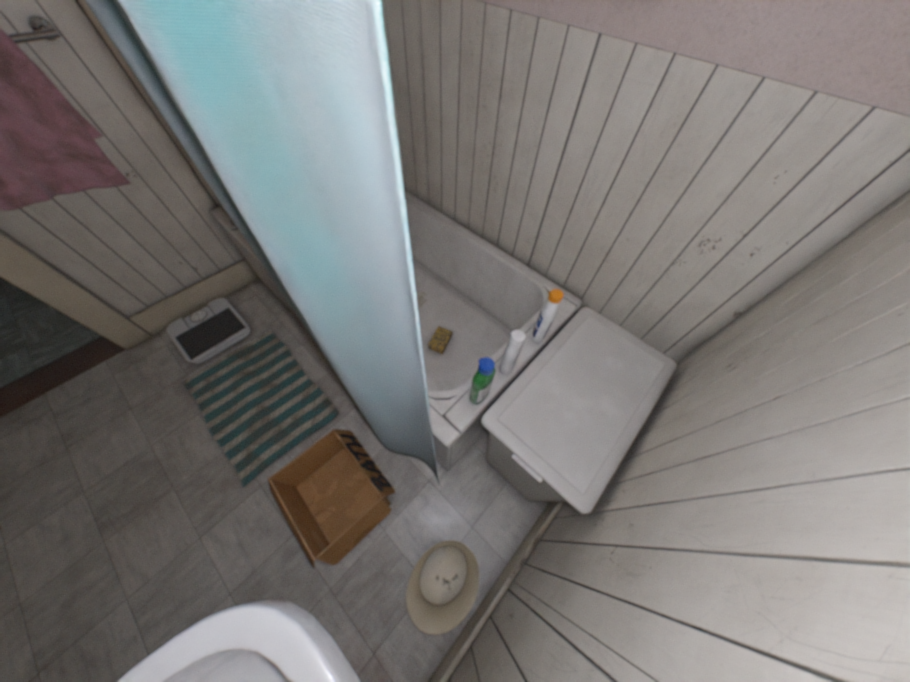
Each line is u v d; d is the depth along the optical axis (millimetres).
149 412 1296
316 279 343
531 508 1154
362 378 555
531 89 841
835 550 244
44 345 1450
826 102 529
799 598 242
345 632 949
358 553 1059
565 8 689
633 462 751
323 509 1122
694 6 563
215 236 1456
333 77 155
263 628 337
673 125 684
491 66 877
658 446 692
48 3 828
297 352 1481
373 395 621
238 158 232
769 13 513
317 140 207
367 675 901
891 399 290
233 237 1377
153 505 1113
